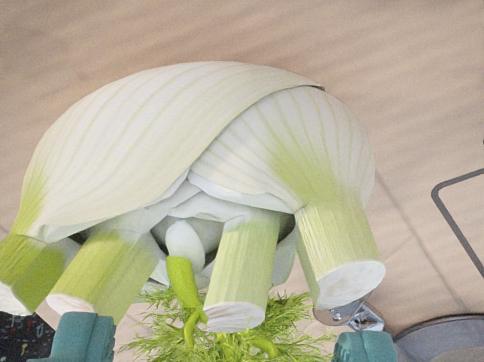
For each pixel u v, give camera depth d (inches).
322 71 12.12
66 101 12.37
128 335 15.15
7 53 11.92
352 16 11.63
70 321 8.11
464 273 14.37
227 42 11.84
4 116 12.51
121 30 11.73
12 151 12.87
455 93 12.34
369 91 12.31
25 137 12.73
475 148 12.90
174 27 11.71
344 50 11.93
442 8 11.57
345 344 8.50
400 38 11.83
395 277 14.41
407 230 13.82
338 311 14.04
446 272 14.35
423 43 11.87
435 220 13.70
